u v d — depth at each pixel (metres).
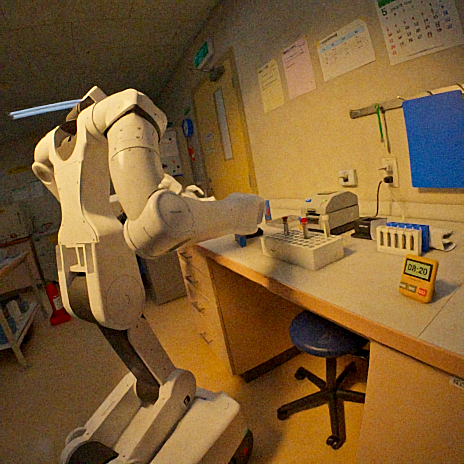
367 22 0.803
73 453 0.494
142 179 0.384
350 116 1.030
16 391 1.252
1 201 3.417
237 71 1.698
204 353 1.627
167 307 2.391
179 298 2.558
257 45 1.429
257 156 1.770
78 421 1.064
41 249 3.345
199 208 0.455
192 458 0.568
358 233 0.796
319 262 0.613
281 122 1.459
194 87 2.376
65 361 1.623
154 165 0.406
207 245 1.037
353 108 1.016
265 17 1.284
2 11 0.981
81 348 1.797
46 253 3.386
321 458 0.776
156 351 0.728
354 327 0.403
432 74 0.675
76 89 2.542
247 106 1.714
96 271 0.541
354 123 1.036
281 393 1.181
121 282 0.603
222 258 0.862
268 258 0.761
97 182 0.600
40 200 3.758
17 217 3.197
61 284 0.611
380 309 0.393
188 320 2.097
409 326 0.329
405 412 0.351
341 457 0.757
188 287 1.585
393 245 0.598
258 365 1.321
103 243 0.564
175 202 0.405
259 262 0.741
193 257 1.297
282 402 1.120
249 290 1.238
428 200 0.830
